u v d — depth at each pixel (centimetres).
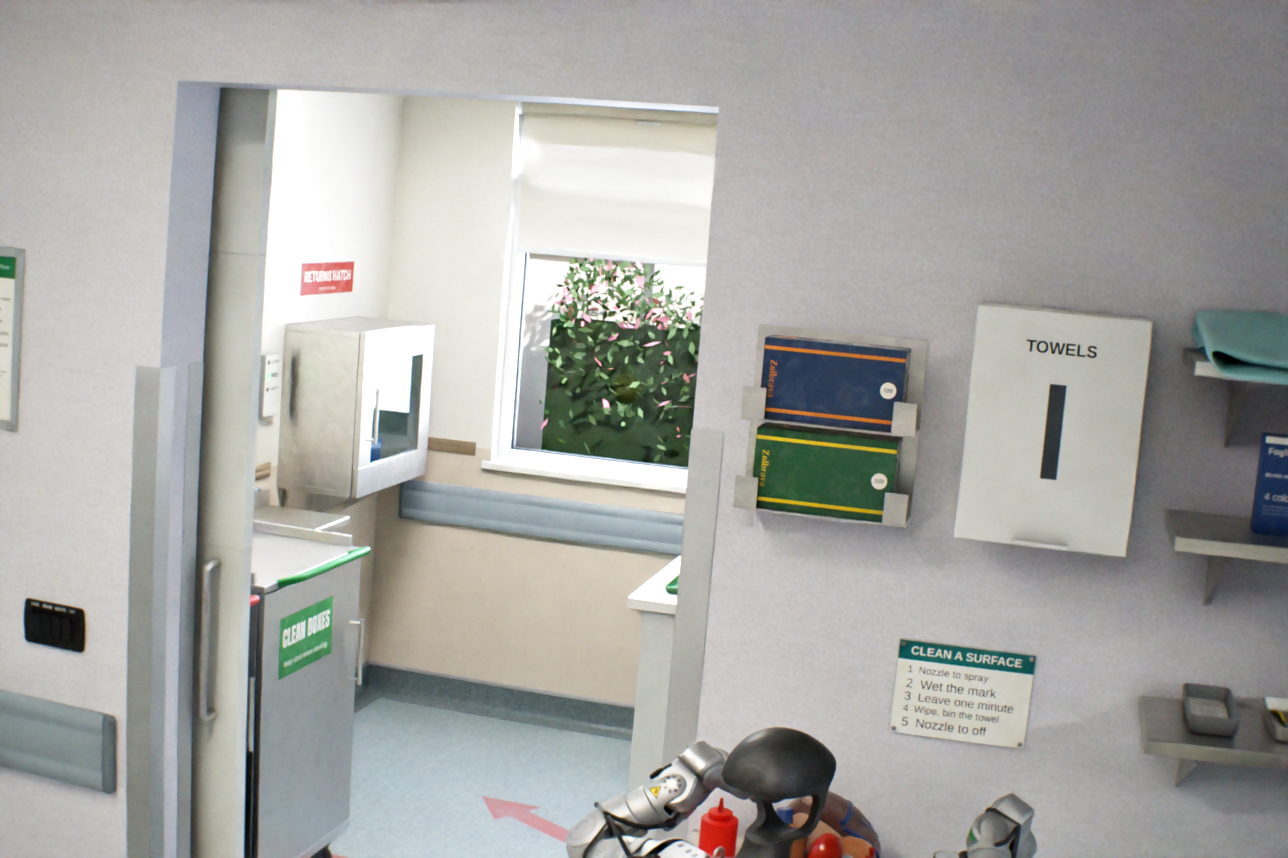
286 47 267.0
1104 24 231.7
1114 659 238.8
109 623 285.7
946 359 242.2
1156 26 229.6
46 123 281.0
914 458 244.4
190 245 283.9
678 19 248.9
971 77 237.7
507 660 610.2
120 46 275.6
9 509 289.7
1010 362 227.5
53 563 288.0
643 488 587.9
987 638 243.8
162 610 286.3
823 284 246.3
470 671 614.6
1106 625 238.7
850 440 239.6
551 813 511.0
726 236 249.7
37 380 285.7
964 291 240.6
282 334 528.8
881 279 243.9
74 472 285.0
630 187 587.3
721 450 252.5
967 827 246.9
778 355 241.5
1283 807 233.2
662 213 584.9
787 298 248.0
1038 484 227.7
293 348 530.1
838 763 251.7
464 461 608.1
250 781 394.5
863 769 250.6
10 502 289.6
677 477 594.4
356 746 558.0
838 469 240.4
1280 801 233.3
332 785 436.1
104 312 280.6
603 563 596.7
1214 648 234.5
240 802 305.4
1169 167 230.9
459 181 599.7
